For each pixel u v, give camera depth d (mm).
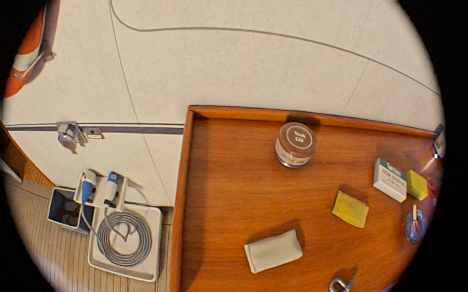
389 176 449
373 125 579
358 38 358
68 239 1039
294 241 371
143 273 986
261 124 576
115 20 345
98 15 325
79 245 1036
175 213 380
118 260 998
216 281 331
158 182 951
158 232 1135
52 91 478
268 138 547
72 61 409
